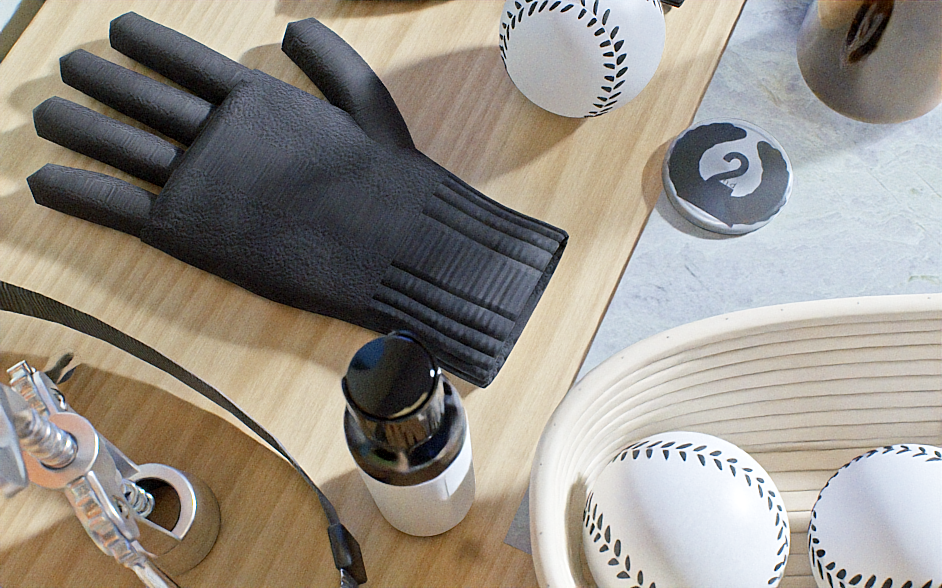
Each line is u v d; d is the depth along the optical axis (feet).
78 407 1.554
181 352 1.580
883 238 1.604
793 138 1.670
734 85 1.708
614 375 1.278
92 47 1.778
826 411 1.436
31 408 1.047
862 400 1.424
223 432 1.534
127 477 1.415
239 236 1.557
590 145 1.683
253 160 1.594
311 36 1.700
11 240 1.655
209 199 1.577
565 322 1.578
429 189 1.578
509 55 1.579
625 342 1.558
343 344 1.576
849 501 1.260
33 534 1.490
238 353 1.576
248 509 1.493
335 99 1.667
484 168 1.674
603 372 1.277
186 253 1.570
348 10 1.789
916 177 1.639
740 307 1.572
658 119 1.695
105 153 1.635
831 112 1.684
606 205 1.644
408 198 1.571
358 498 1.493
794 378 1.395
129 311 1.606
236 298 1.608
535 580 1.446
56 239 1.653
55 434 1.088
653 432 1.421
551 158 1.676
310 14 1.788
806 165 1.652
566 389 1.541
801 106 1.690
